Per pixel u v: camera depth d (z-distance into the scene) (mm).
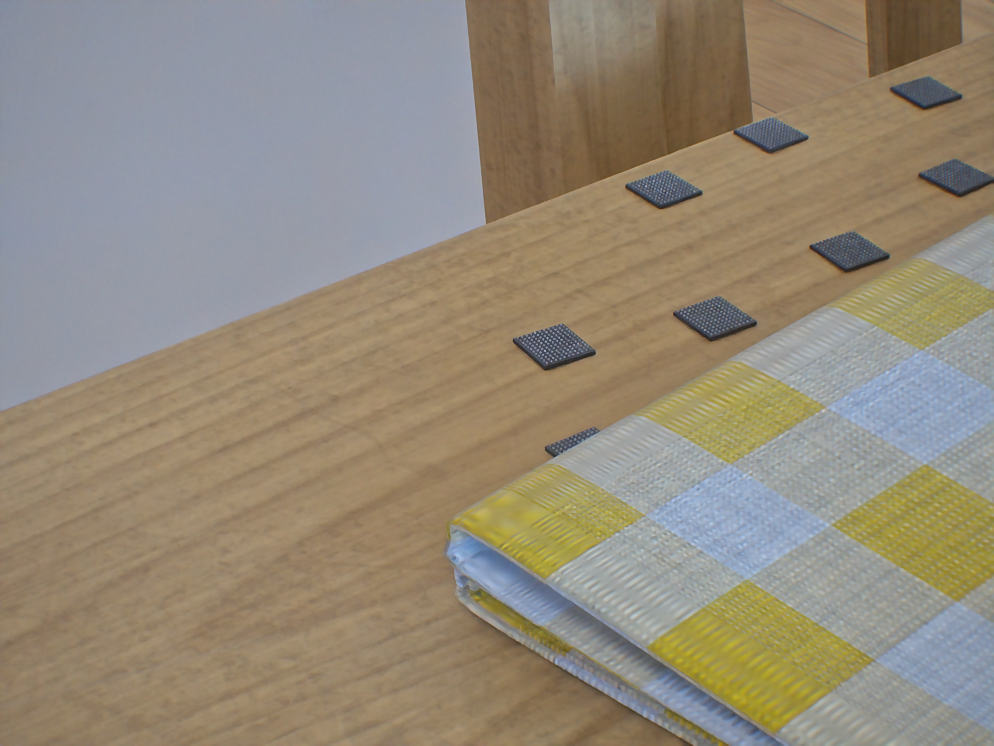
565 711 447
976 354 503
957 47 664
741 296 561
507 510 457
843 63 2425
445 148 1610
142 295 1507
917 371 497
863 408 486
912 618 439
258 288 1560
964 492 468
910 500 465
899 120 630
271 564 483
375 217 1596
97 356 1504
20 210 1431
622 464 469
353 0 1519
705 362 539
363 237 1596
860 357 500
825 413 485
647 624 434
